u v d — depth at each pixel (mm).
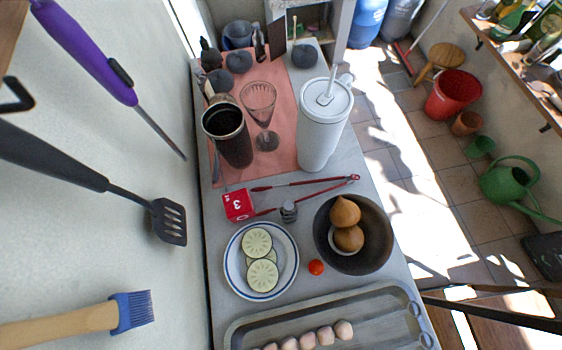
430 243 1339
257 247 506
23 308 168
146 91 433
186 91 686
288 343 428
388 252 455
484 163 1531
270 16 1537
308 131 424
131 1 454
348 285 494
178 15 1202
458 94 1625
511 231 1358
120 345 247
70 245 215
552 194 1247
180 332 368
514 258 1299
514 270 1275
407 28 1849
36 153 161
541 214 1216
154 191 384
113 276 258
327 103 390
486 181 1413
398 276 499
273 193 579
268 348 426
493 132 1493
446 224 1380
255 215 538
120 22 394
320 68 741
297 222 549
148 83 449
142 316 248
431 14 1771
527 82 1080
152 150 407
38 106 214
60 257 203
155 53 516
